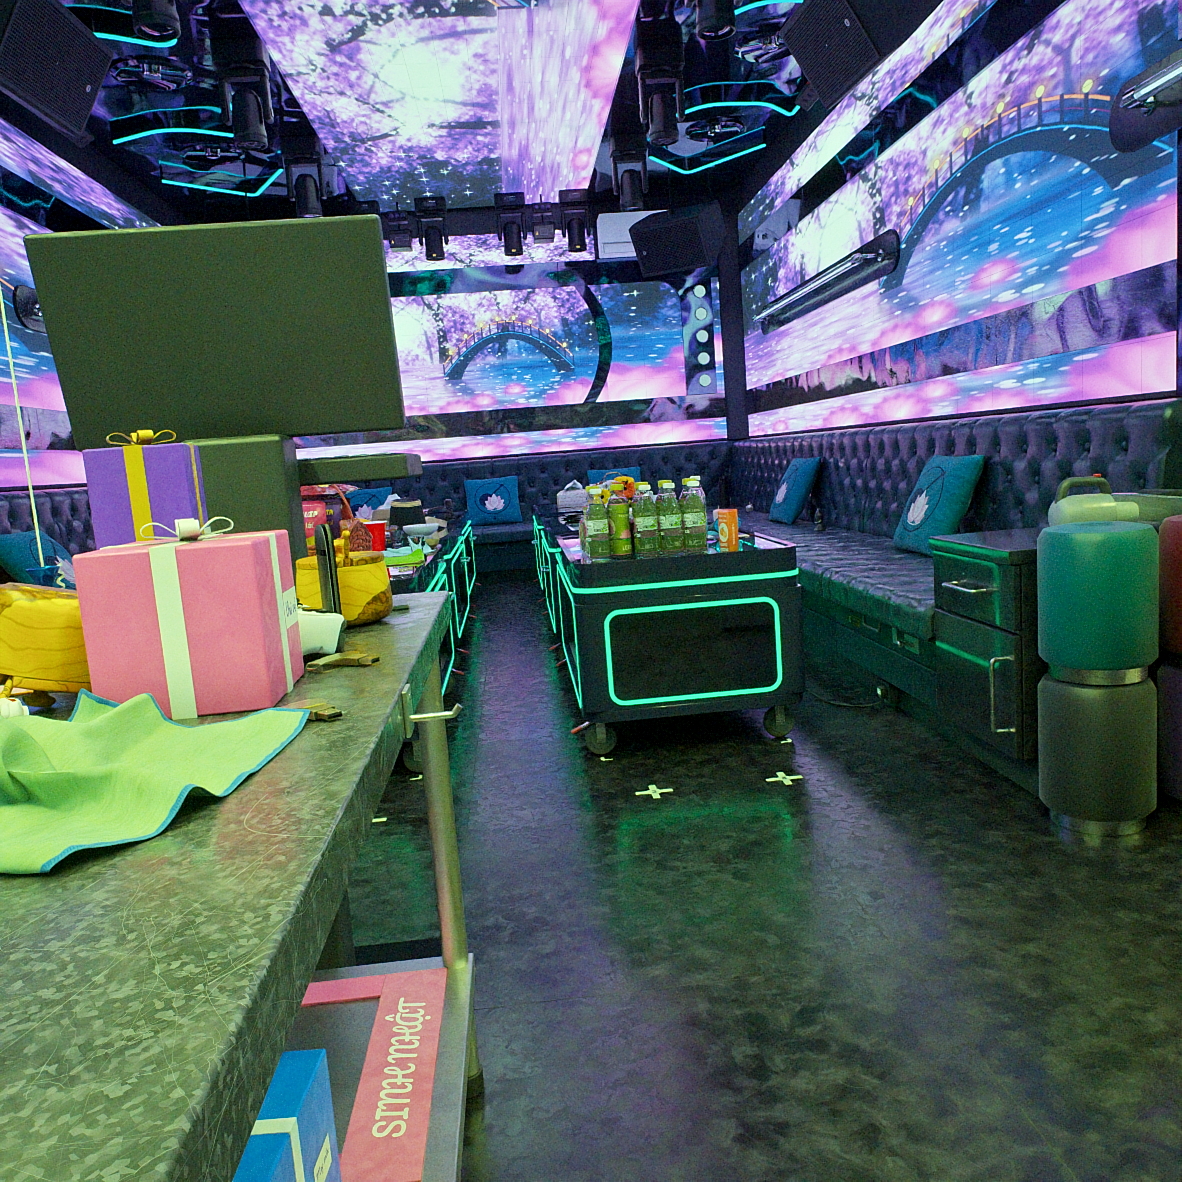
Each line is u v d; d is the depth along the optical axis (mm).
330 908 463
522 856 2282
